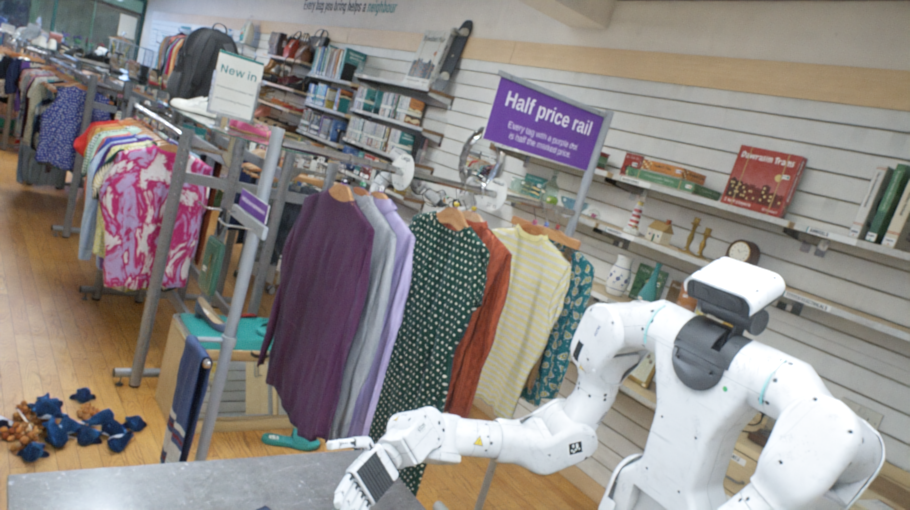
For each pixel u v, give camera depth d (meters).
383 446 1.242
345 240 1.755
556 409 1.423
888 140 2.535
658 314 1.206
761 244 2.873
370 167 1.841
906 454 2.383
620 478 1.260
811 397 0.947
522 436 1.362
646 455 1.208
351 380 1.766
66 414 2.663
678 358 1.144
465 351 2.056
